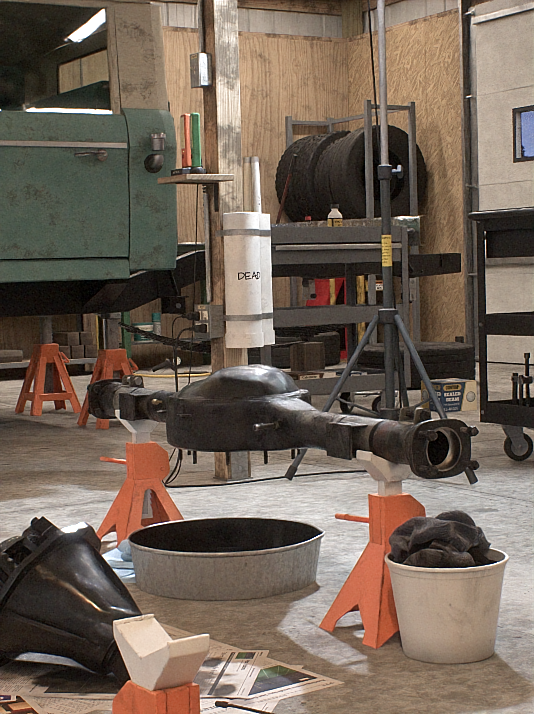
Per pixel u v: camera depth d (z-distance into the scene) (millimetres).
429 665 2408
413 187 10135
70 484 4625
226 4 4522
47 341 7069
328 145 10421
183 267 6529
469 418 6273
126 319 9770
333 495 4246
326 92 11054
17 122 5545
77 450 5524
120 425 6398
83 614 2319
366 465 2621
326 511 3969
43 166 5606
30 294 6157
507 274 9553
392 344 4564
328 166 10171
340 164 9977
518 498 4096
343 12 11154
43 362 7023
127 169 5791
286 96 10872
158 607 2883
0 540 3671
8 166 5533
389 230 4541
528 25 9235
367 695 2249
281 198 10697
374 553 2628
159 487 3559
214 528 3320
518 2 9305
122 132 5766
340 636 2615
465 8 9778
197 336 4607
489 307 9735
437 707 2178
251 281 4475
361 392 7471
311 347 7880
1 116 5520
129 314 9780
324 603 2877
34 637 2348
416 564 2437
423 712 2155
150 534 3231
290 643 2576
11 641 2363
